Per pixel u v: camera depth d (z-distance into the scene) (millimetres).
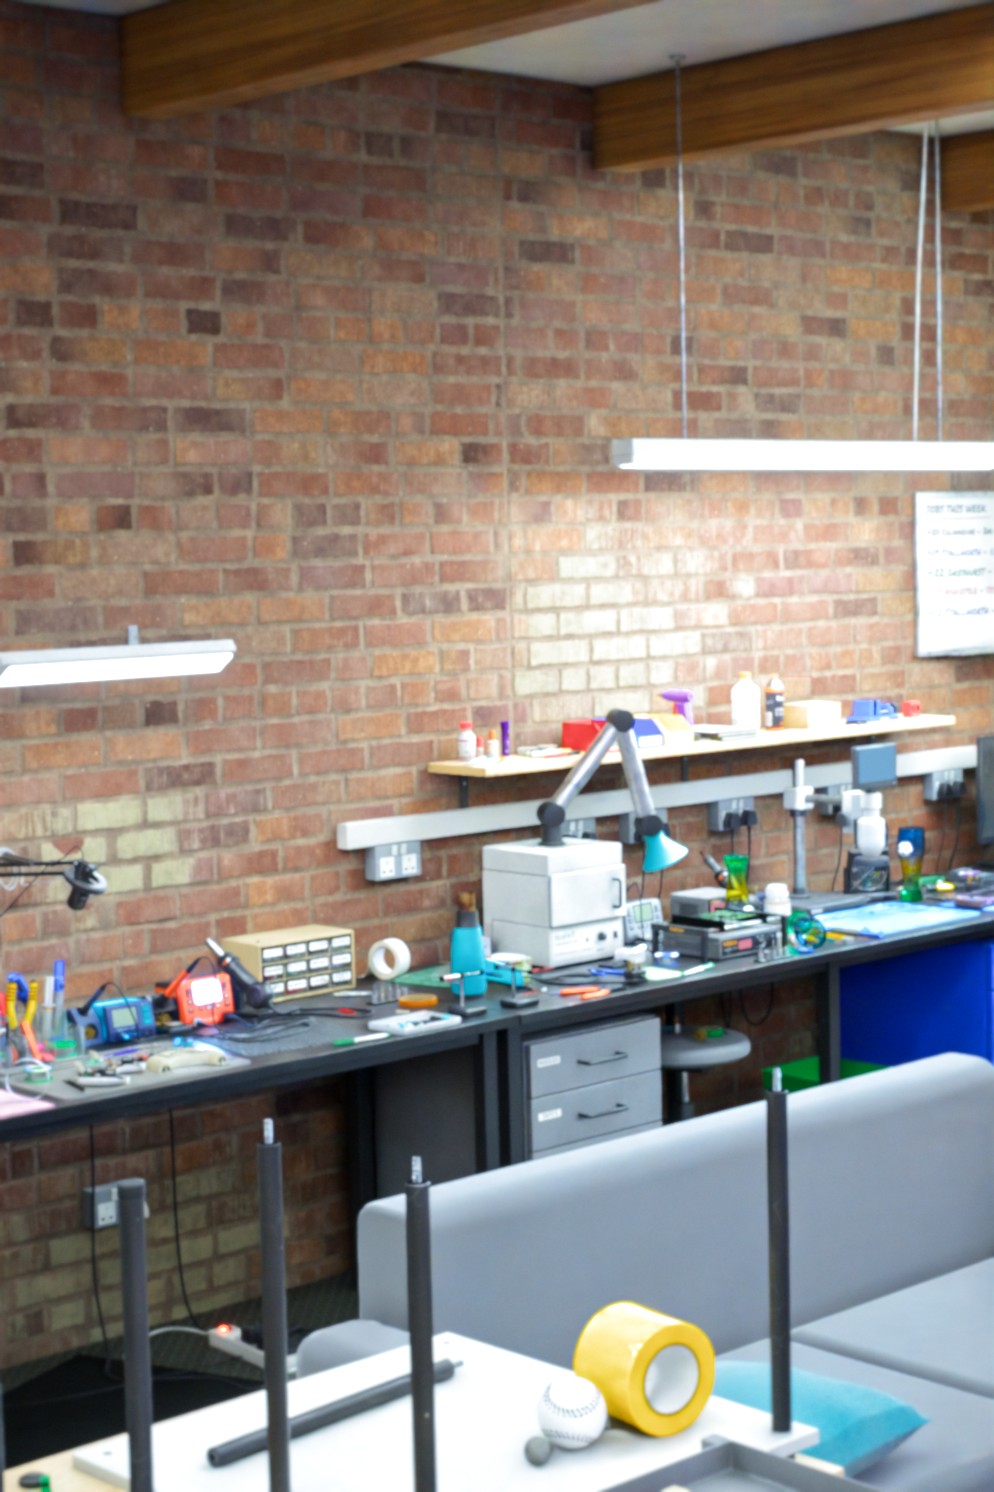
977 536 7796
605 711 6725
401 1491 2698
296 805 6020
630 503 6755
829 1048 6437
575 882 6181
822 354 7271
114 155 5584
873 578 7477
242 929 5926
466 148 6297
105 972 5665
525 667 6518
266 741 5948
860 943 6437
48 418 5498
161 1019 5490
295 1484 2805
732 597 7052
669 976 6023
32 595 5490
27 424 5462
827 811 7326
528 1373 3158
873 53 5897
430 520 6271
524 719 6523
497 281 6389
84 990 5629
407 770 6254
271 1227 2628
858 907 7043
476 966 5782
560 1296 3939
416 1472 2472
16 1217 5534
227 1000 5583
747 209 7023
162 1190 5803
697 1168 4163
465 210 6302
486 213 6351
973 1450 3643
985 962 6892
